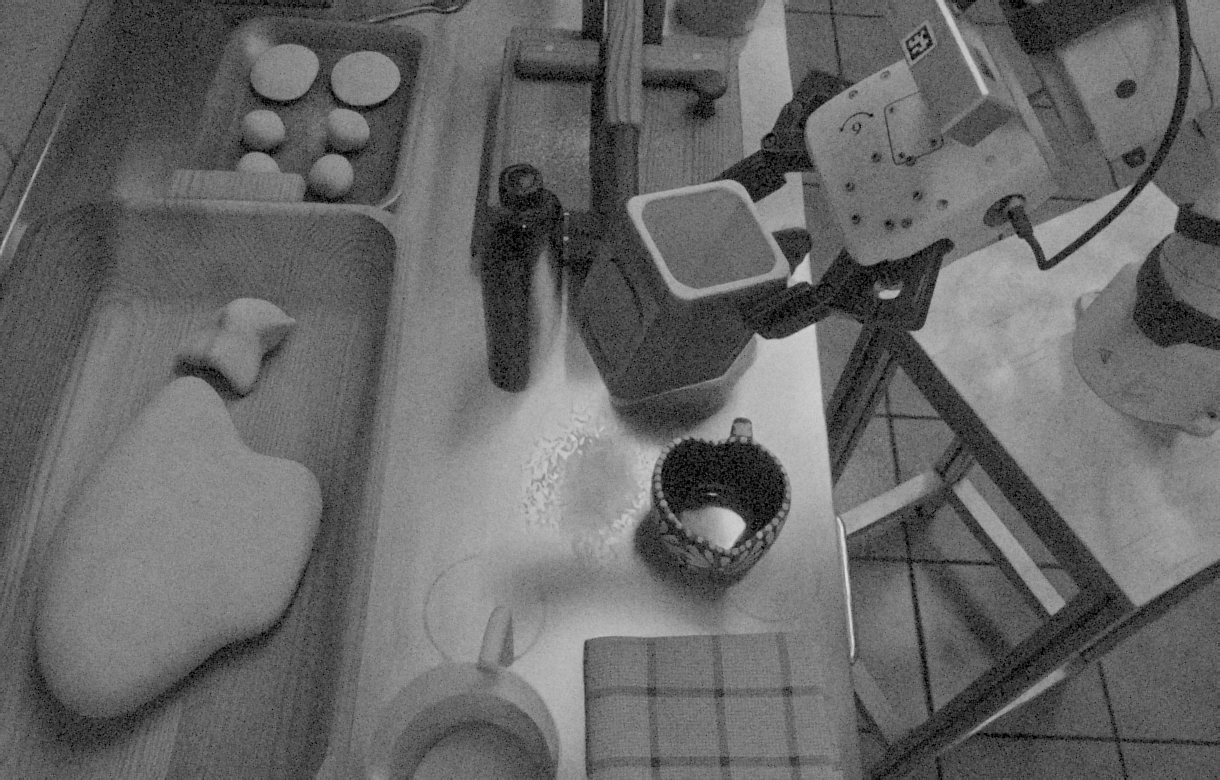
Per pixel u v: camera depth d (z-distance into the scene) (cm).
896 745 145.2
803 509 83.1
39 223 80.8
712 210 56.7
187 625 66.7
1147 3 42.4
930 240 48.8
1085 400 100.1
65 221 82.1
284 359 85.8
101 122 95.1
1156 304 91.1
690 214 56.5
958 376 100.7
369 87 103.7
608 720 71.7
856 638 88.1
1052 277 108.2
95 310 85.2
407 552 79.2
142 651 64.2
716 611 78.1
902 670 167.7
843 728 73.9
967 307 105.4
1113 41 43.2
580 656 75.6
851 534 165.6
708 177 91.3
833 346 201.7
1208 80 43.3
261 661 72.3
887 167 49.6
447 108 105.2
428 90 106.5
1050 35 43.7
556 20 113.5
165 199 82.9
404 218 97.1
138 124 101.6
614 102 87.3
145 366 84.6
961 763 160.3
